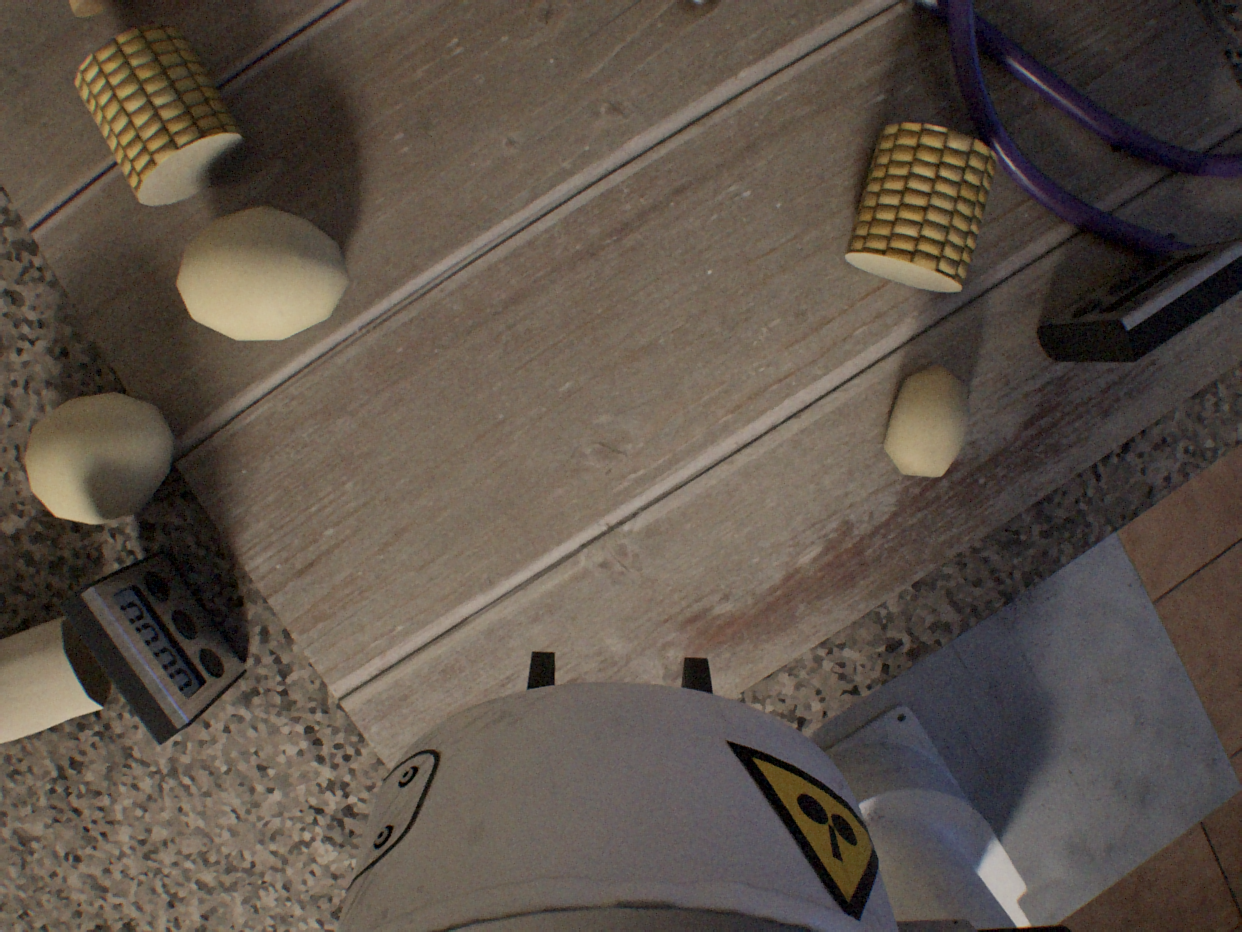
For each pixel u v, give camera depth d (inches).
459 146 15.11
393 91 14.92
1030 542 16.73
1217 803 23.93
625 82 15.08
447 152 15.12
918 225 13.81
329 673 16.32
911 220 13.84
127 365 15.35
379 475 15.85
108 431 13.88
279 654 16.38
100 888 16.91
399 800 4.84
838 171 15.46
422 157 15.11
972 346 16.01
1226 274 13.04
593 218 15.40
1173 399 16.32
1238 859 57.82
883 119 15.36
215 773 16.66
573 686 5.32
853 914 4.10
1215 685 55.68
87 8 13.94
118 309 15.20
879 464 16.23
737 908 3.28
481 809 4.43
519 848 4.13
